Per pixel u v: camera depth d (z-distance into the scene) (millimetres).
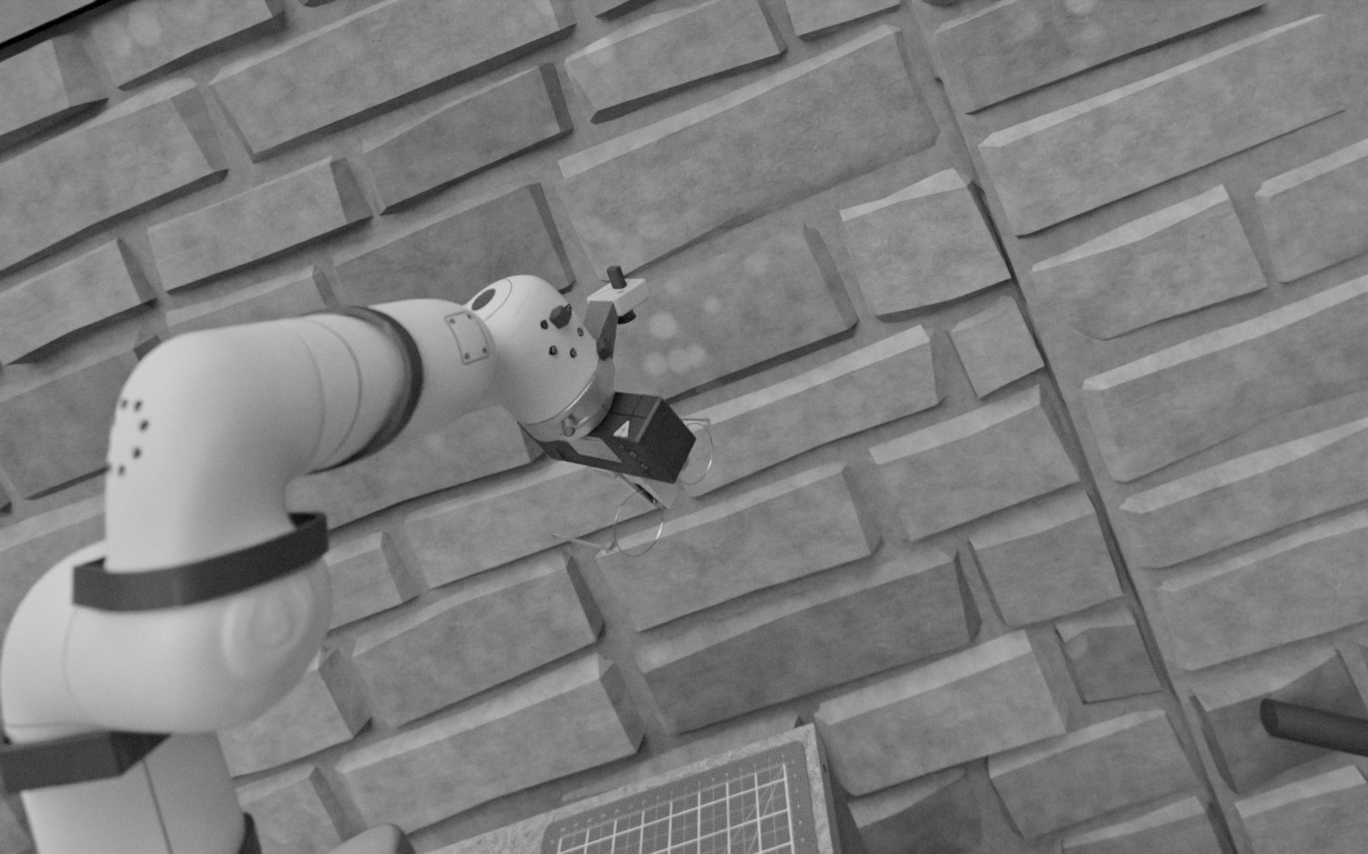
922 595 933
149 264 927
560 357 551
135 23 882
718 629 956
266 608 337
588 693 960
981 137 857
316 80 881
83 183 901
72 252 928
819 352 919
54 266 931
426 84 875
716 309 905
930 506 919
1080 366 886
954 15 841
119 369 926
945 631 941
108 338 941
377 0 881
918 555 943
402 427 431
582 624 950
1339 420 886
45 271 932
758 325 905
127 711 327
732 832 638
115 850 377
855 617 940
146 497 333
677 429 578
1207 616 909
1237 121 842
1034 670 943
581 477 932
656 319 908
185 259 912
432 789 985
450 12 864
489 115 875
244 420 356
